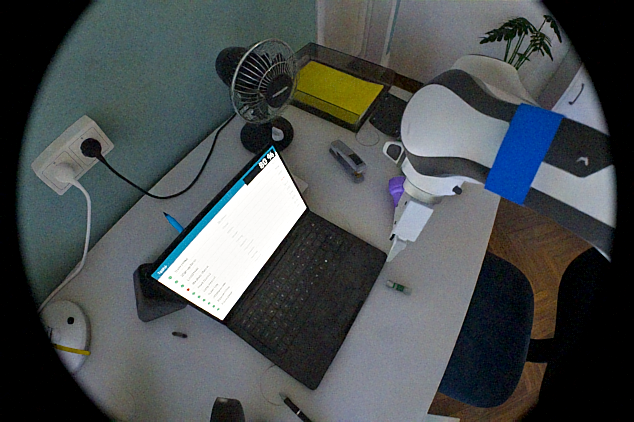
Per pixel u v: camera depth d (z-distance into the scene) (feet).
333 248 1.880
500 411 3.112
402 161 1.256
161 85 1.967
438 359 1.535
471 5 4.881
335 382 1.480
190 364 1.514
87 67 1.422
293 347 1.548
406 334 1.618
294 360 1.510
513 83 0.843
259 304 1.683
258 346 1.548
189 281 1.333
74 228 1.828
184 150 2.511
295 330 1.600
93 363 1.467
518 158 0.500
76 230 1.851
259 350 1.537
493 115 0.566
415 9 5.591
